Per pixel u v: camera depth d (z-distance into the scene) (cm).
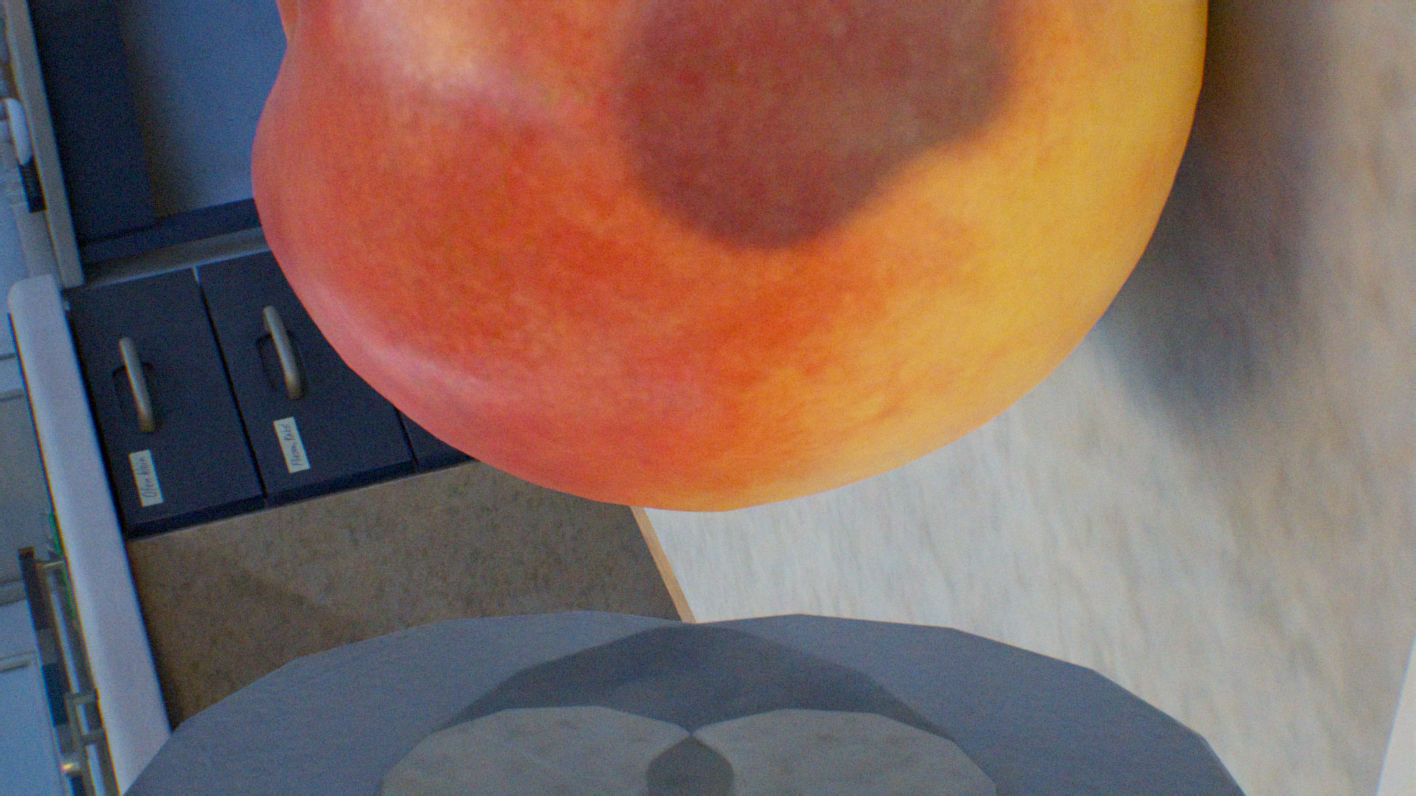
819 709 7.7
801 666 7.9
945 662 7.9
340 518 290.0
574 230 22.0
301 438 291.8
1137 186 23.5
